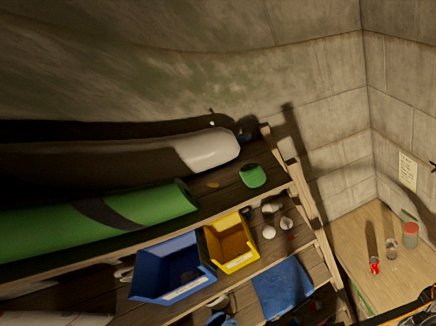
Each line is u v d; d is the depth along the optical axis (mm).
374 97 1280
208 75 876
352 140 1426
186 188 772
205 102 912
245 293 1341
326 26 1007
